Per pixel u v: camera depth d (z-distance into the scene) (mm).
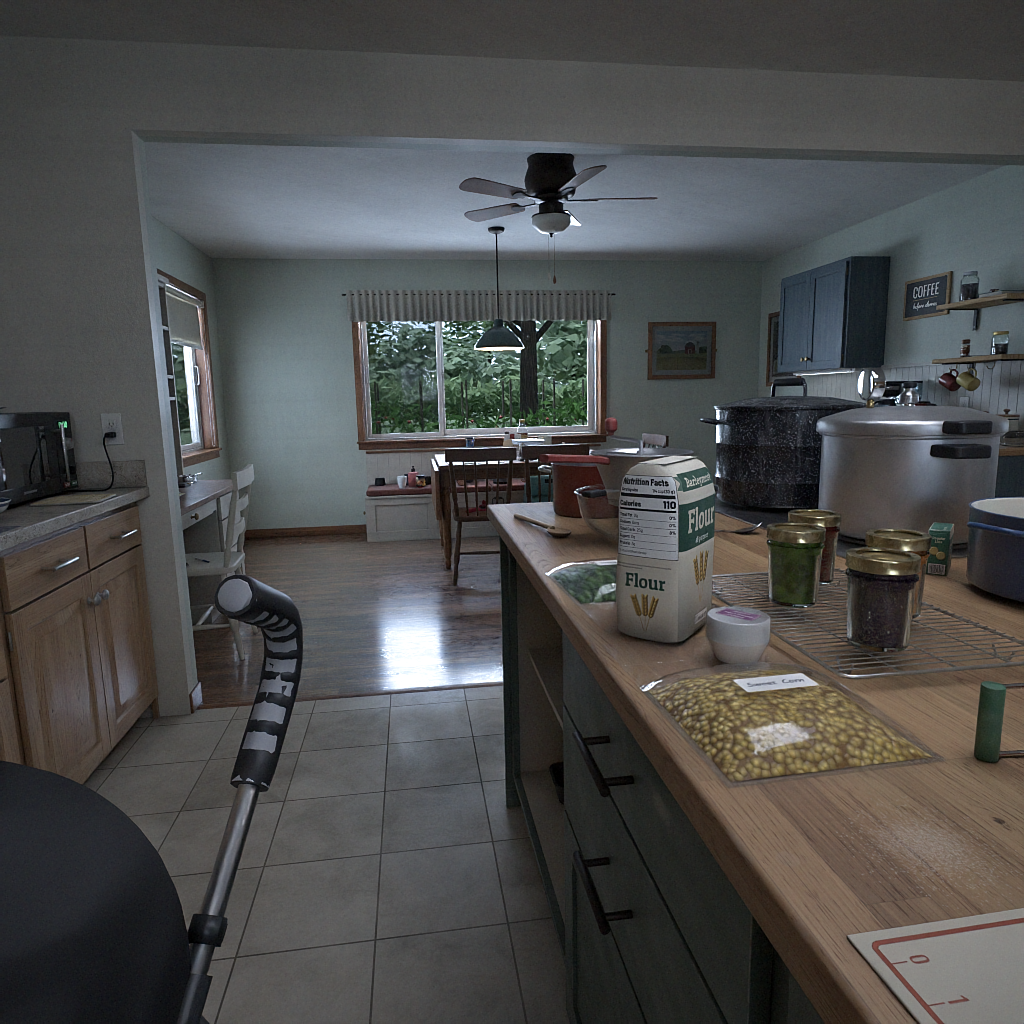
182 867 1833
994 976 351
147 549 2621
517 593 1949
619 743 837
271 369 6080
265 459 6192
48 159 2374
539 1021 1358
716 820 494
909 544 824
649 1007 765
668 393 6620
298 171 3717
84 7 2148
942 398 4400
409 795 2143
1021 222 3795
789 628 827
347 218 4693
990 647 753
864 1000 341
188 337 5250
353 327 6106
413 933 1588
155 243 4557
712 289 6522
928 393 4516
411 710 2730
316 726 2613
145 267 2472
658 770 612
